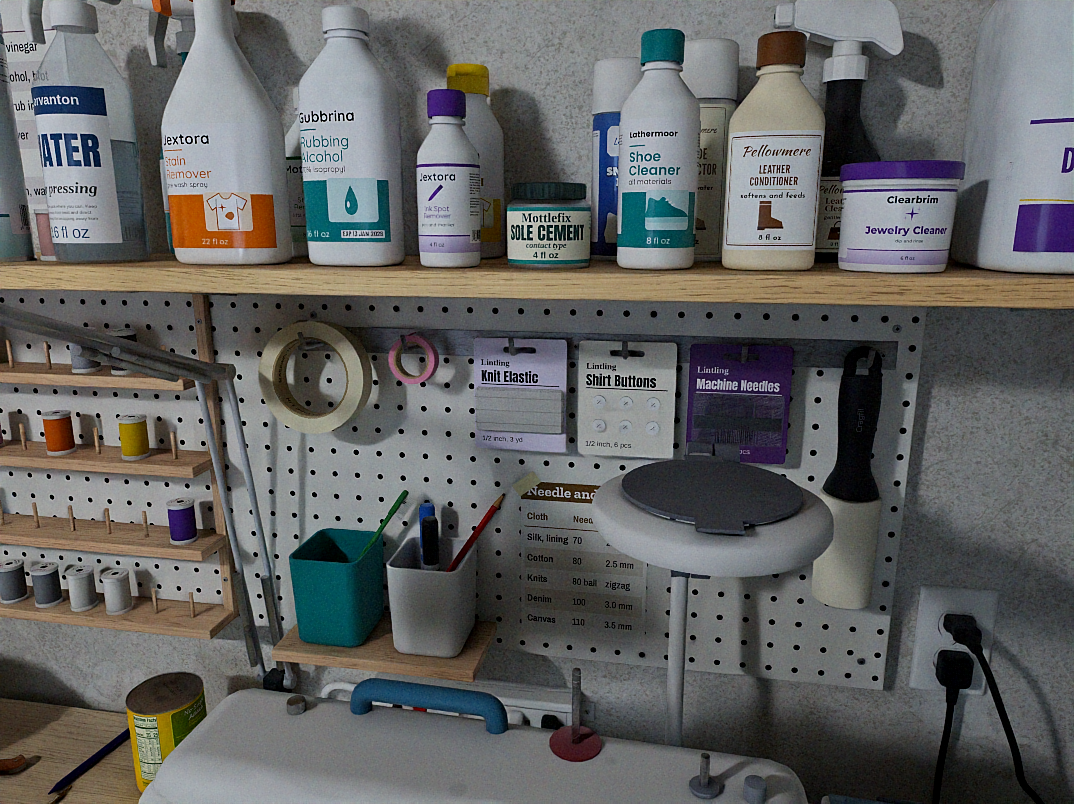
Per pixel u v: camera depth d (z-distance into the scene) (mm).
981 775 788
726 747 834
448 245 566
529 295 539
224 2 584
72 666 979
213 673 940
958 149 664
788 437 725
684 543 381
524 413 737
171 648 944
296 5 741
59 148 606
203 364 690
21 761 852
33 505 862
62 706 967
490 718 469
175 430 847
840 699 798
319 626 771
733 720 826
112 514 888
